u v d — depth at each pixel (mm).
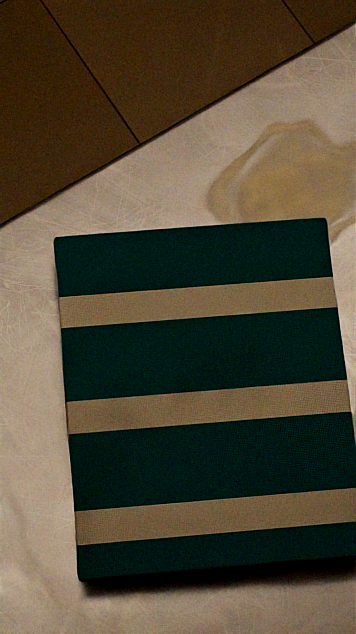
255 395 659
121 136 1706
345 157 724
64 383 666
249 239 682
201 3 1763
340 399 660
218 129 726
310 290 675
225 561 635
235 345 666
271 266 678
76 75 1728
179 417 654
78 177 1688
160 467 647
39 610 651
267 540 639
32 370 684
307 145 725
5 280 698
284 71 737
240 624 652
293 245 682
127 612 652
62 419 678
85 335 664
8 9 1751
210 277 675
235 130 726
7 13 1749
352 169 722
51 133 1703
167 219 710
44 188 1682
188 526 640
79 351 662
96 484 644
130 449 649
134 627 650
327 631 653
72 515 664
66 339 664
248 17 1760
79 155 1696
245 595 656
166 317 669
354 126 729
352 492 647
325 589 658
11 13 1749
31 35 1741
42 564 657
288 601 656
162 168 718
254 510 643
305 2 1769
